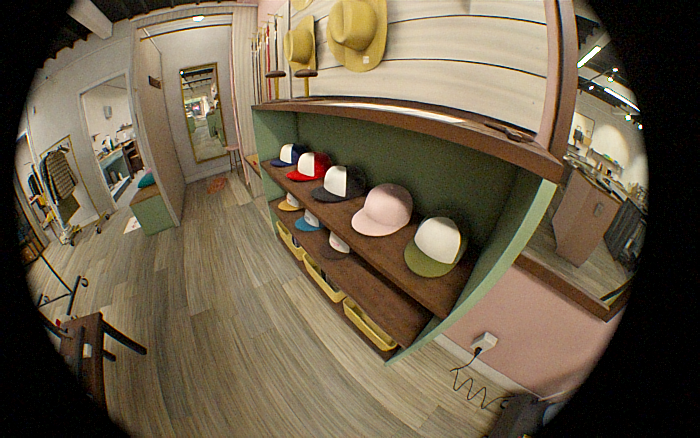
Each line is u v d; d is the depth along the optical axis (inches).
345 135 33.19
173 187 67.66
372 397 19.40
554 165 4.17
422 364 23.88
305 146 43.89
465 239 15.53
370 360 26.73
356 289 27.15
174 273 41.90
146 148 44.04
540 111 8.48
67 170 29.77
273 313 36.72
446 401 14.87
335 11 18.14
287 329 33.35
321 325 34.65
